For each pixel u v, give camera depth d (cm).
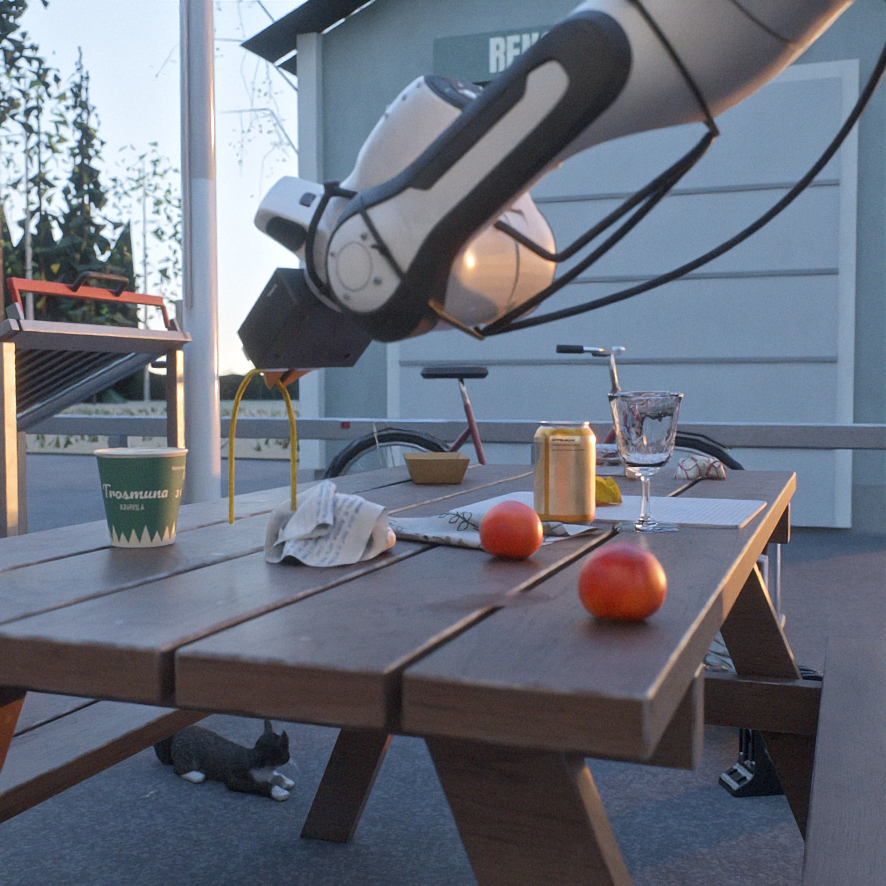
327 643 66.9
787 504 175.6
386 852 206.9
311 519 97.6
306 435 513.0
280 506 101.5
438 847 209.1
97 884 193.9
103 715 149.2
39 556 100.8
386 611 76.2
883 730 142.2
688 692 72.9
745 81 64.2
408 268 69.6
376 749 207.6
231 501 103.3
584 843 72.0
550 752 72.5
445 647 65.8
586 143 65.1
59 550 104.4
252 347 91.2
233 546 106.8
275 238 85.4
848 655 181.3
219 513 133.9
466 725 59.2
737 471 195.9
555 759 72.4
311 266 84.8
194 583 87.0
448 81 78.8
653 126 65.7
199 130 333.5
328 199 83.1
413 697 60.2
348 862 202.6
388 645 66.3
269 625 71.9
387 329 72.5
